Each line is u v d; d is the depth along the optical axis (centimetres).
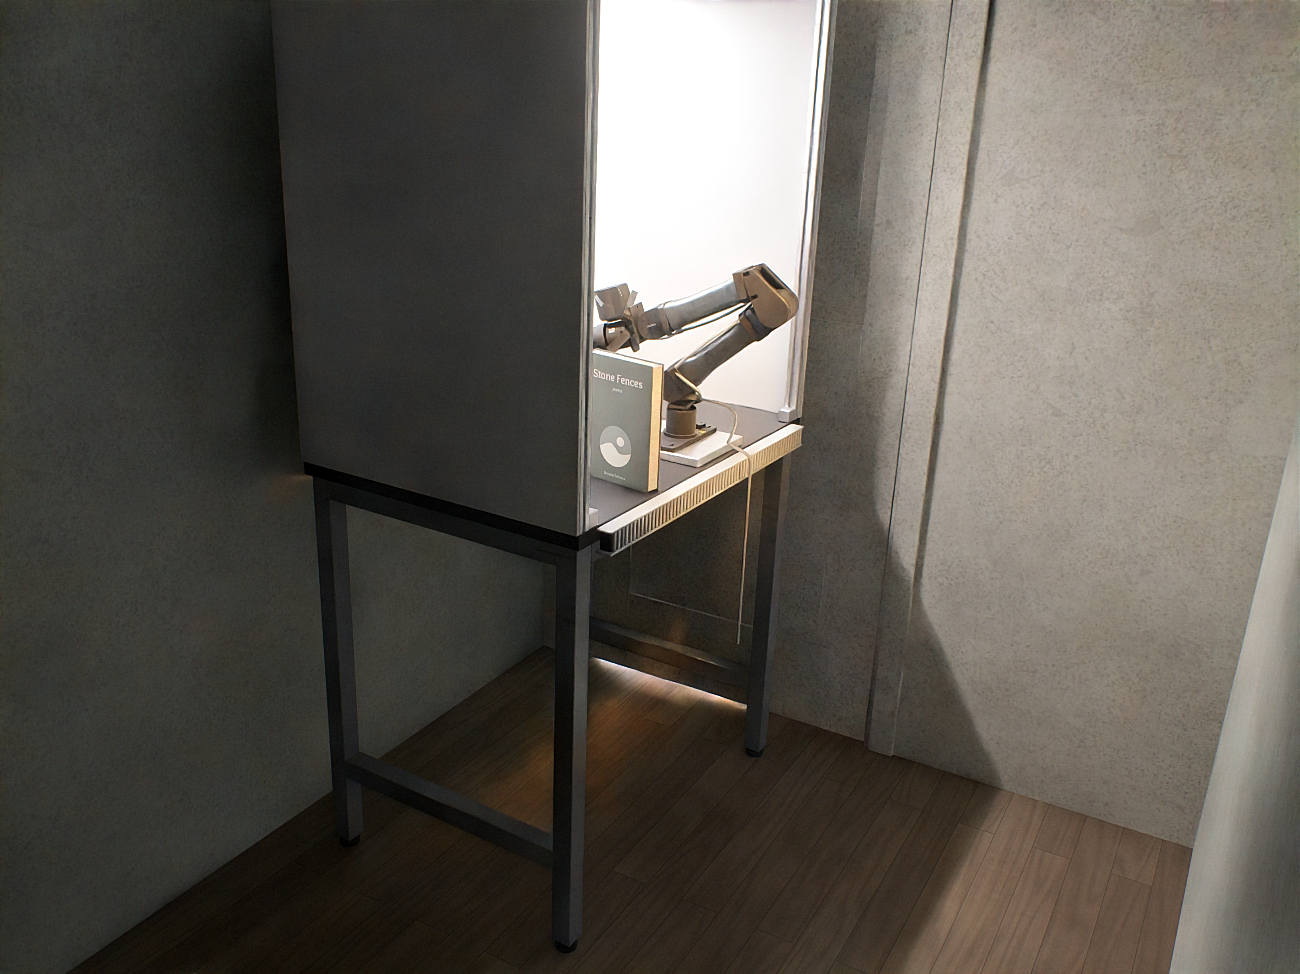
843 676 290.7
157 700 216.4
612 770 278.4
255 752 242.0
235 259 211.6
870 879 244.2
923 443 261.3
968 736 278.0
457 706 303.3
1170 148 221.8
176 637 217.4
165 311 200.7
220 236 207.7
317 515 222.5
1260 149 214.6
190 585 217.8
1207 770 252.0
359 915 227.9
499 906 231.9
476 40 171.9
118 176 187.6
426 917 228.1
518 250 178.5
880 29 242.9
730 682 283.4
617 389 207.0
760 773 279.7
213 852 237.2
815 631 291.8
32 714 193.8
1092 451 244.9
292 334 227.5
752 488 288.7
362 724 271.3
